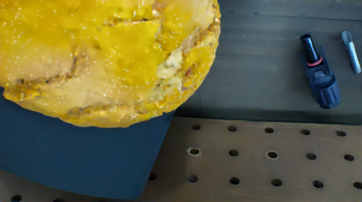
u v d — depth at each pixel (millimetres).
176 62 161
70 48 154
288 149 306
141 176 217
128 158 207
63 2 144
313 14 314
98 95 166
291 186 278
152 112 177
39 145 202
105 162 207
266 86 349
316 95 334
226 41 330
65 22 148
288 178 284
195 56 161
